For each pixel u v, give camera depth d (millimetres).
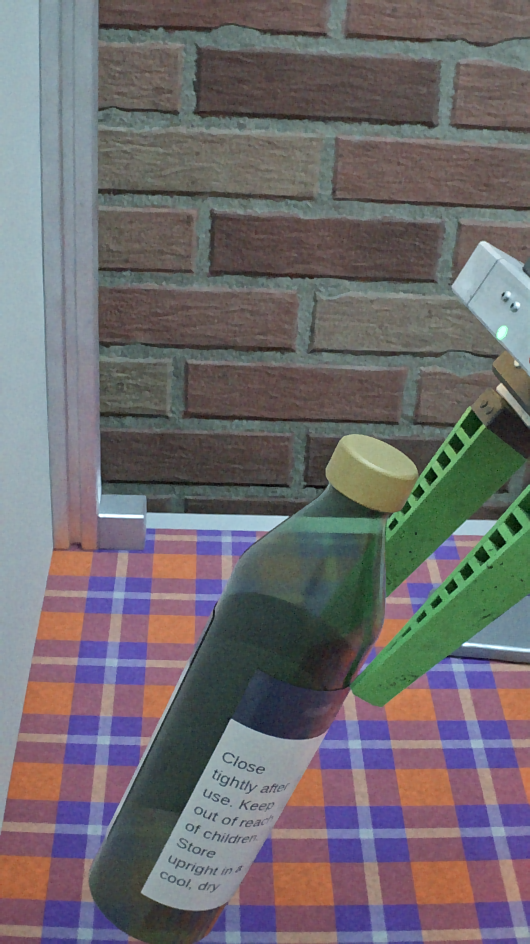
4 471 813
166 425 1237
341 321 1189
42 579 1031
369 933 748
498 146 1109
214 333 1191
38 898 760
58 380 1024
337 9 1044
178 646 994
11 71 771
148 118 1087
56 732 898
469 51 1065
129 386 1215
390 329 1195
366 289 1174
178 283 1165
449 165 1117
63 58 903
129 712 922
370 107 1088
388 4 1043
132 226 1136
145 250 1147
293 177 1118
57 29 884
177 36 1051
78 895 764
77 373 1022
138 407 1226
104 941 733
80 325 1001
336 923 755
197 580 1075
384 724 923
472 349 1208
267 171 1115
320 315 1185
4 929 735
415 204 1134
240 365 1208
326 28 1052
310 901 770
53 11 877
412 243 1153
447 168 1118
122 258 1150
